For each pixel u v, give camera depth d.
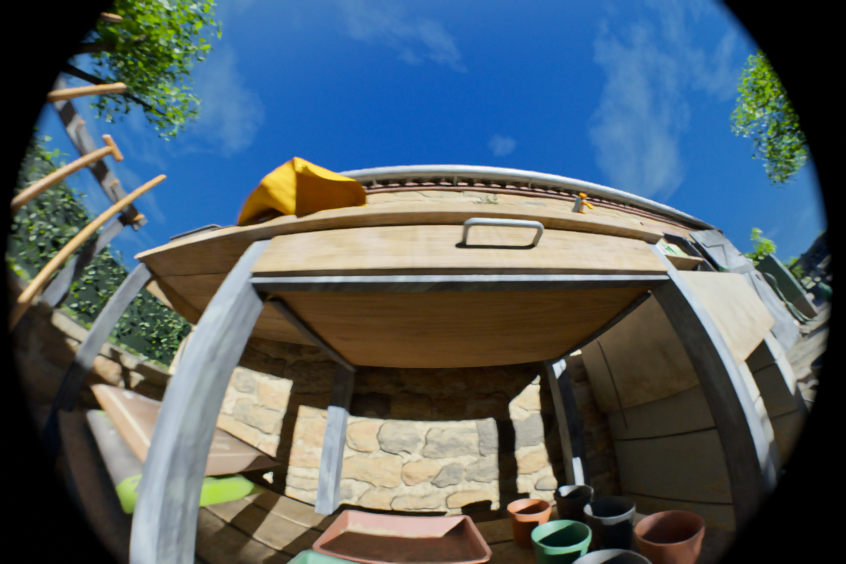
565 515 0.212
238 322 0.219
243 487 0.256
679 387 0.207
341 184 0.329
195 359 0.150
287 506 0.301
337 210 0.292
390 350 0.461
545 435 0.512
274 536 0.165
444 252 0.245
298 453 0.493
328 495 0.361
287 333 0.682
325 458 0.440
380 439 0.546
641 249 0.245
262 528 0.174
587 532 0.112
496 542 0.219
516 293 0.266
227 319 0.200
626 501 0.134
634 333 0.386
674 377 0.228
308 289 0.251
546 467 0.435
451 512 0.376
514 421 0.564
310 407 0.612
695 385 0.166
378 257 0.244
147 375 0.359
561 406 0.513
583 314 0.321
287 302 0.305
